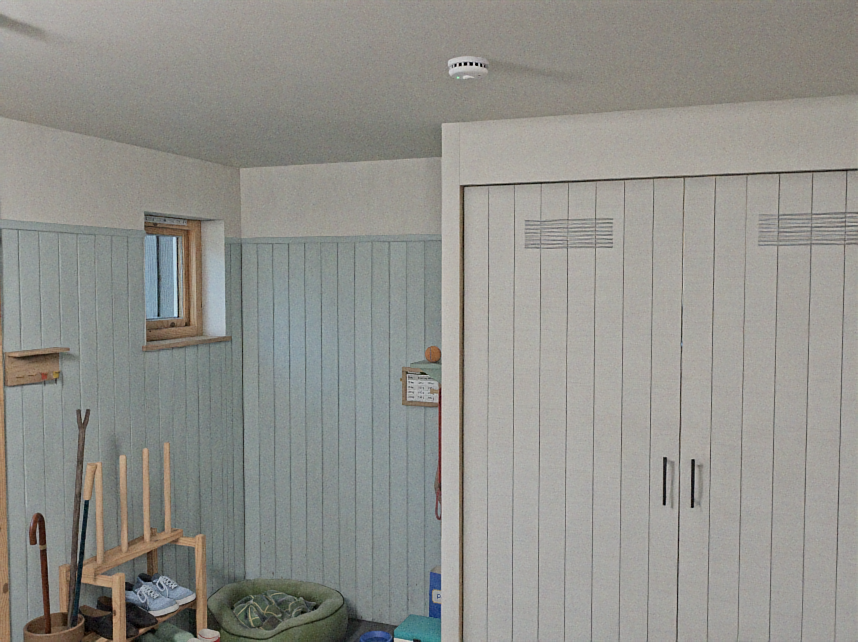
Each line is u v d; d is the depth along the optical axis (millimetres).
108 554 3438
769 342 2721
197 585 3594
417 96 2597
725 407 2781
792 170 2637
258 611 3915
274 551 4353
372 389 4104
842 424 2654
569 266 2949
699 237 2785
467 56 2125
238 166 4243
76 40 1982
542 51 2078
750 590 2780
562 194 2946
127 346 3551
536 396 3016
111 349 3461
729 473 2787
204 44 2016
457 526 3112
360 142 3485
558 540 3012
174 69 2259
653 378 2862
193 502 3999
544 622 3047
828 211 2639
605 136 2844
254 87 2474
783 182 2683
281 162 4095
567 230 2946
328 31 1909
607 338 2913
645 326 2863
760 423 2744
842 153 2583
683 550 2854
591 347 2935
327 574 4244
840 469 2663
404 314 4018
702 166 2735
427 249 3958
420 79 2373
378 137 3360
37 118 2959
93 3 1714
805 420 2693
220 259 4209
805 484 2704
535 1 1701
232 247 4264
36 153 3076
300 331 4233
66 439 3239
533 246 2993
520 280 3017
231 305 4267
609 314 2906
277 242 4248
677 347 2828
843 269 2632
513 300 3030
